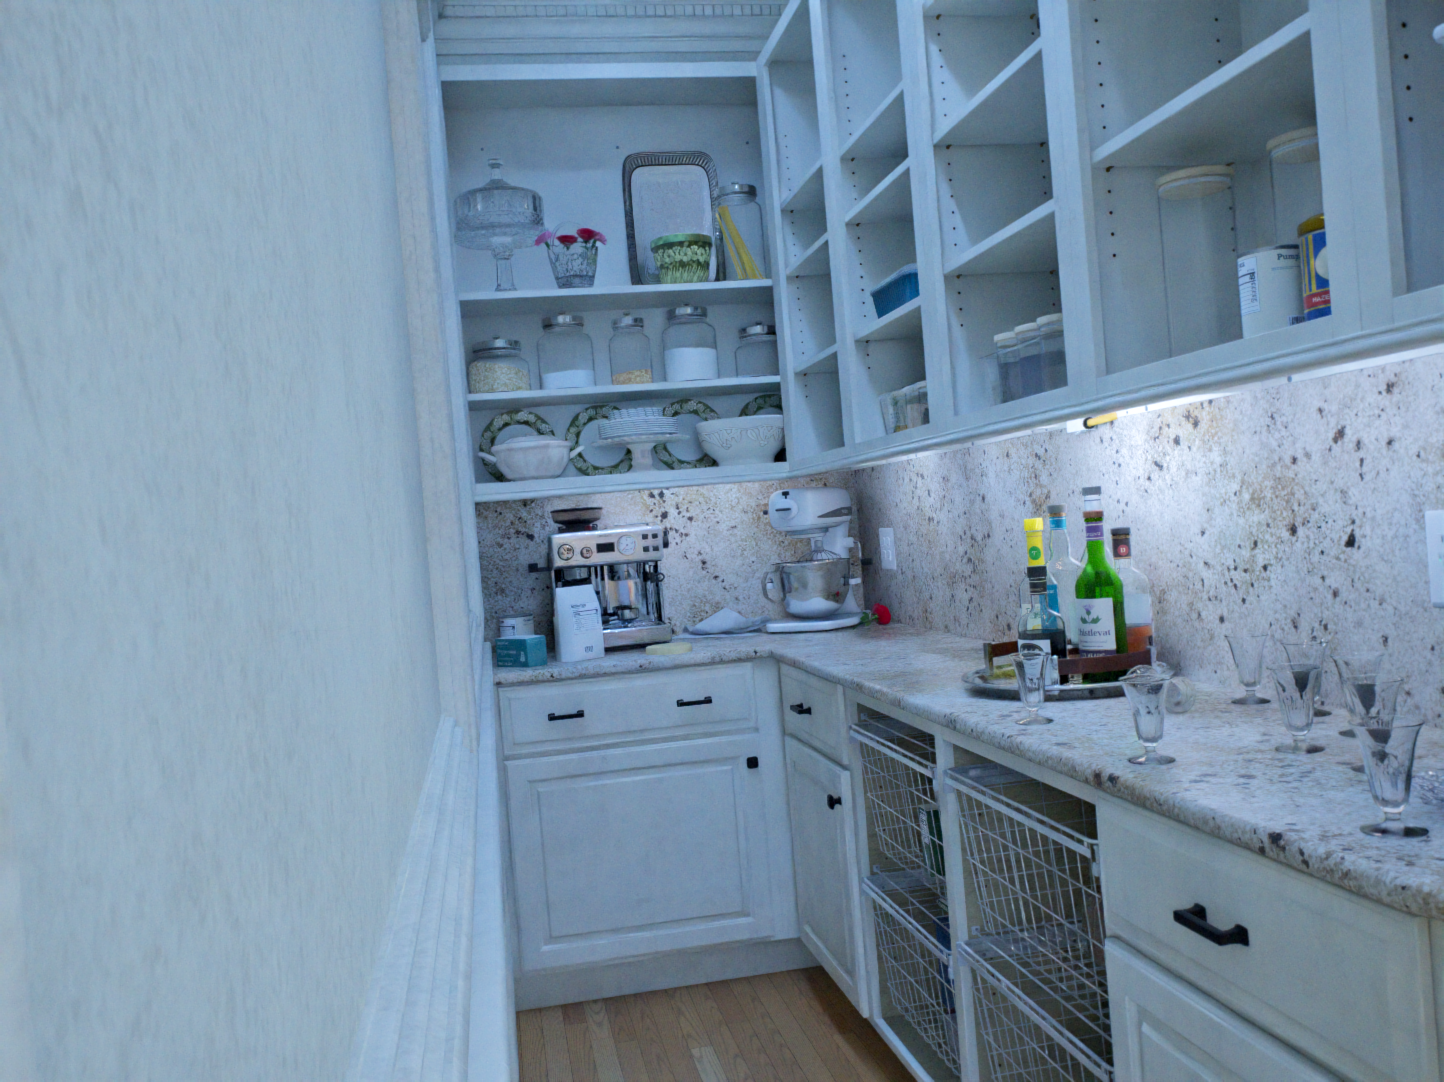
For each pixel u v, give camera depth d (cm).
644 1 388.7
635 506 392.3
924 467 340.2
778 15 398.0
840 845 286.4
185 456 23.9
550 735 326.2
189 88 27.2
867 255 306.6
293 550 36.3
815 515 367.1
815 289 367.1
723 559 397.5
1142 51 187.6
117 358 19.9
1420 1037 105.3
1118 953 156.6
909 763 235.2
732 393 395.2
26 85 16.7
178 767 21.5
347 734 45.2
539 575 386.7
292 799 32.5
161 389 22.5
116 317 20.0
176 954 20.4
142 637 20.0
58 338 17.1
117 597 18.8
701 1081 282.9
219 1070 22.5
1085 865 223.5
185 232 25.6
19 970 9.2
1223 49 190.1
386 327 85.5
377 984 45.5
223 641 25.9
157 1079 18.8
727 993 334.5
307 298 44.3
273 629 31.9
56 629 16.1
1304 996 119.5
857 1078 278.0
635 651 352.5
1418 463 160.9
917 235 250.1
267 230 36.5
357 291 65.0
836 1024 308.3
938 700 218.7
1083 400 186.5
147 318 22.0
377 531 64.8
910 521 355.1
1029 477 275.6
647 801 331.0
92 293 18.9
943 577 333.0
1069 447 255.7
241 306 31.2
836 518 380.1
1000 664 239.6
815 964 349.3
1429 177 127.2
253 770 27.8
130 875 18.3
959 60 246.6
